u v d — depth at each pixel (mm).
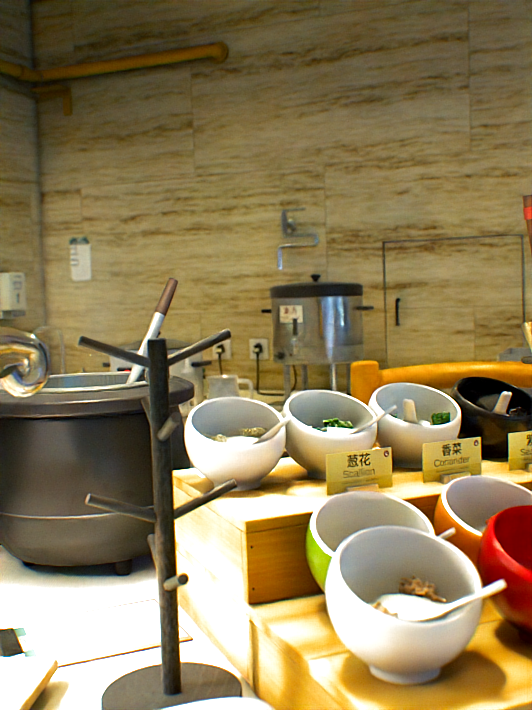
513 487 1041
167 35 3848
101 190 4037
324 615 930
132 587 1330
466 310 3432
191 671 980
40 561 1346
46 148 4137
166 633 919
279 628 899
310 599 980
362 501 991
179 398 1385
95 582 1359
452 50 3380
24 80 3985
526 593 797
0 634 1128
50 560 1337
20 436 1325
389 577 855
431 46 3409
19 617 1221
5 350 846
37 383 874
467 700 728
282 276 3721
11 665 977
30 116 4105
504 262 3363
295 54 3626
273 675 903
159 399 903
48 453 1306
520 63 3287
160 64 3871
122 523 1321
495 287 3383
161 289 3953
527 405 1306
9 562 1479
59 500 1302
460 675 776
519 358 2994
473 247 3404
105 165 4019
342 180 3588
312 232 3655
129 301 4023
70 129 4078
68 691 985
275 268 3731
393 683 765
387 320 3558
